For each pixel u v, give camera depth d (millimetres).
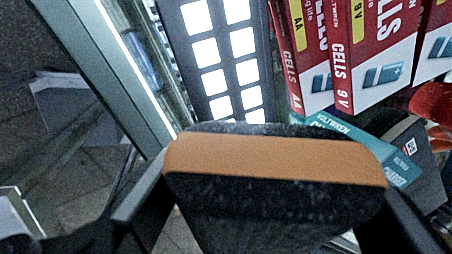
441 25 160
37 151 287
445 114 233
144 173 72
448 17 158
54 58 837
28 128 947
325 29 159
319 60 173
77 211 1272
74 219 1298
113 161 1160
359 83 168
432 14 152
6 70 814
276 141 63
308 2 146
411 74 183
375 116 262
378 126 252
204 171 55
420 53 170
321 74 181
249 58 156
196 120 177
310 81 182
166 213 73
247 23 142
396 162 157
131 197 58
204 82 155
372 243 58
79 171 1134
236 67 157
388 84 178
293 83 191
